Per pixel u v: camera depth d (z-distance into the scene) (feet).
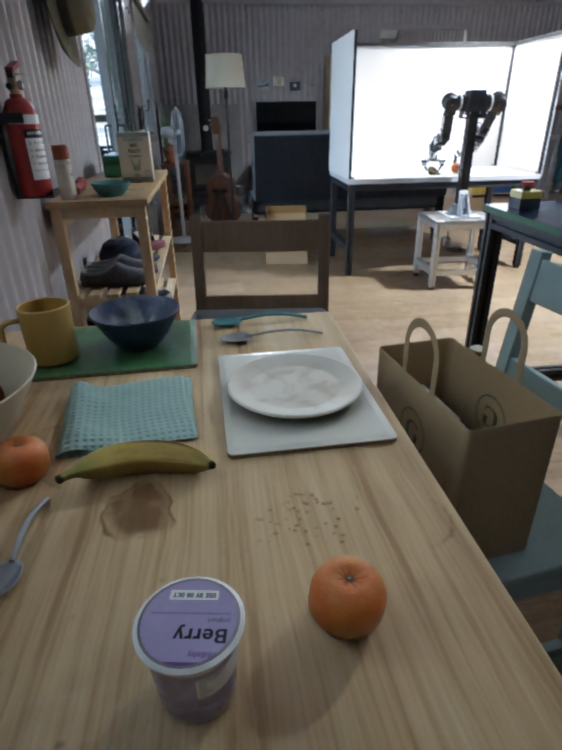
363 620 1.244
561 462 5.983
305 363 2.665
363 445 2.093
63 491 1.864
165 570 1.532
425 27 22.149
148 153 6.757
